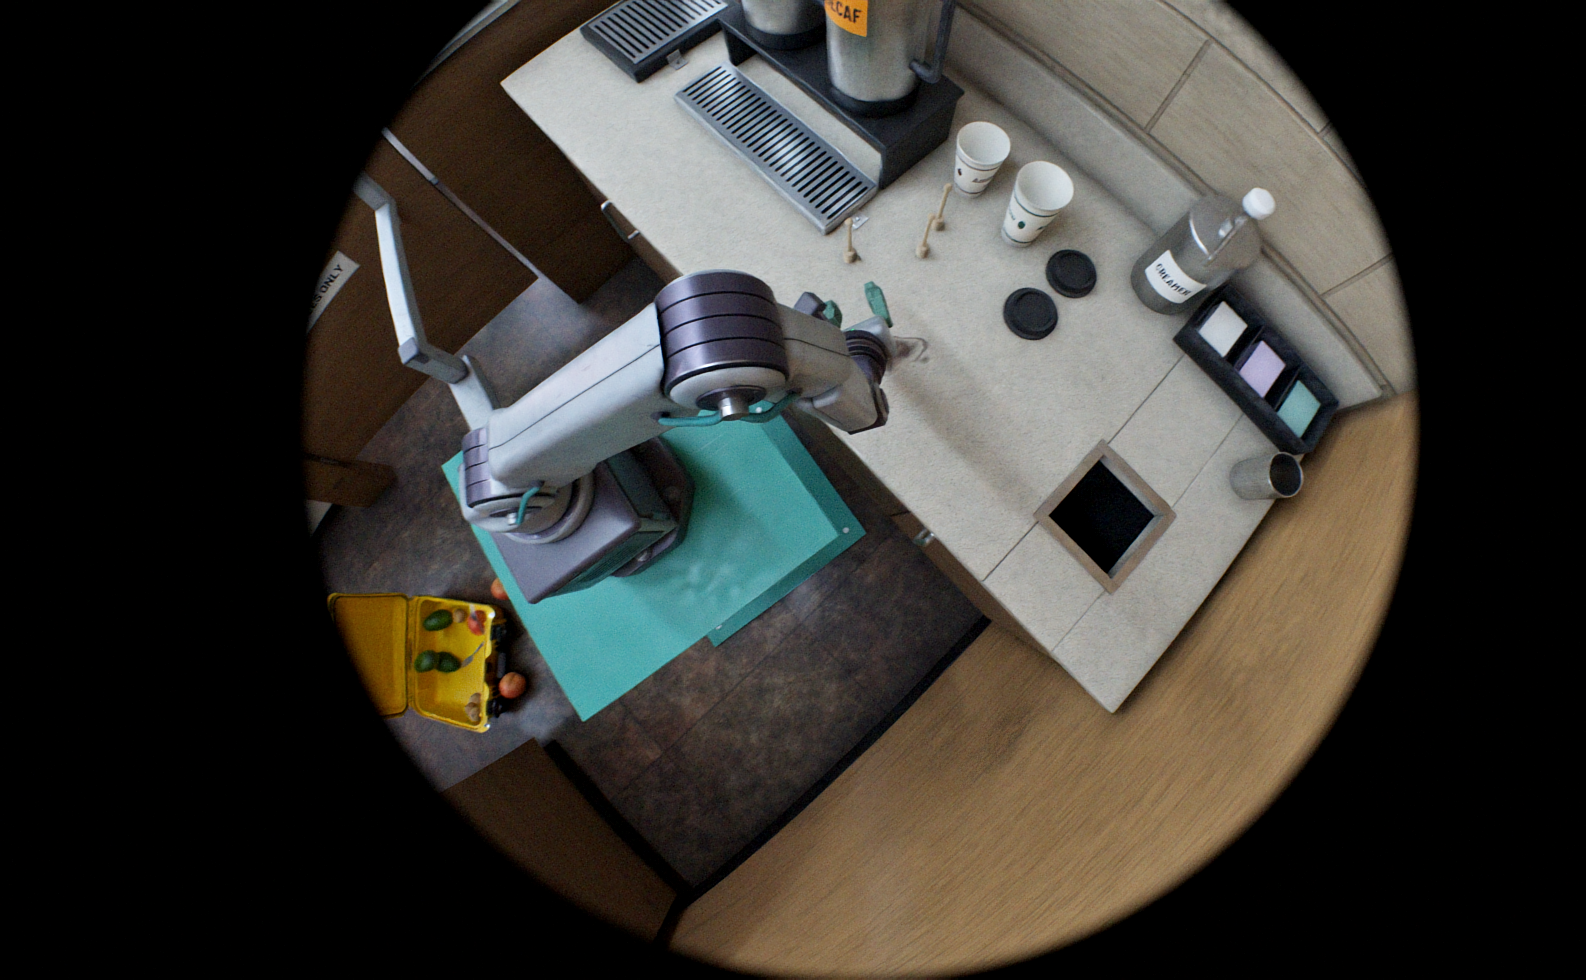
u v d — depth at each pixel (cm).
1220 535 76.0
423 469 160.9
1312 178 58.7
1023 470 77.4
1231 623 67.3
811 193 84.2
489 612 141.8
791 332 27.5
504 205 122.4
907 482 76.6
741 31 80.9
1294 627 56.3
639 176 87.0
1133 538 97.5
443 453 162.3
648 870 126.7
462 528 157.2
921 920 63.3
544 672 148.6
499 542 53.7
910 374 80.3
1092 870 50.6
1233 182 69.8
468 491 38.3
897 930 64.5
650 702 148.1
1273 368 78.8
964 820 78.5
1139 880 44.0
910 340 81.5
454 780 138.5
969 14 82.5
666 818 140.5
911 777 105.3
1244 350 77.4
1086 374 81.0
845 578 157.7
